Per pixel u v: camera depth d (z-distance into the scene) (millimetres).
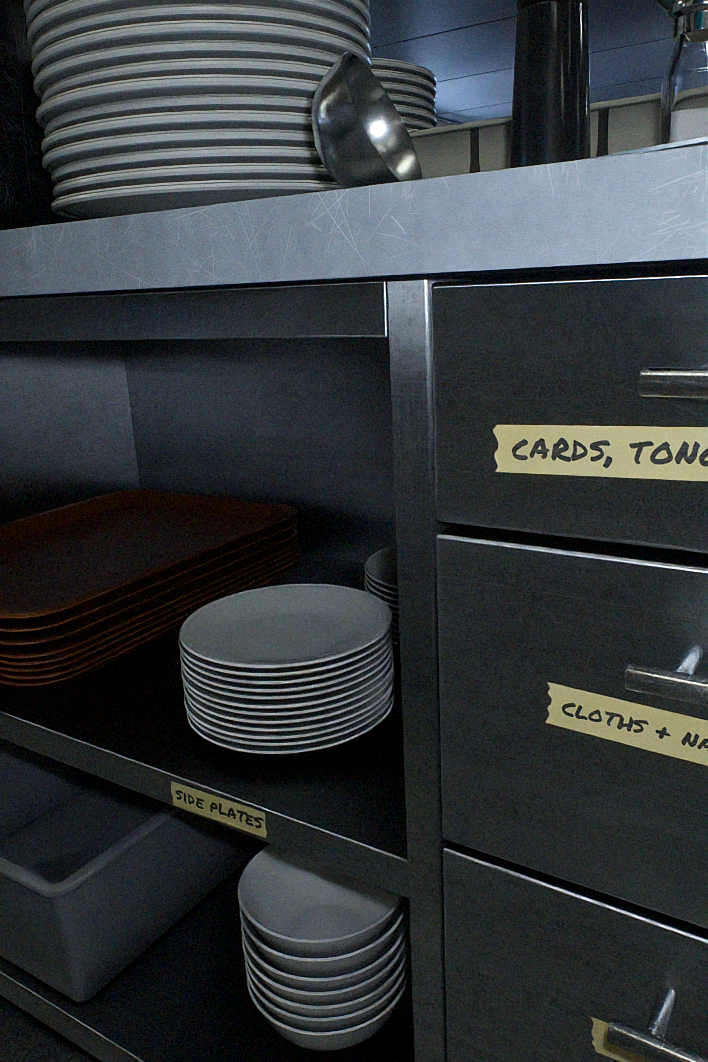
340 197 400
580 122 542
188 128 561
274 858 829
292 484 1174
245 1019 827
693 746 410
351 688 665
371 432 1081
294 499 1179
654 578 399
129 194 568
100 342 1247
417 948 552
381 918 726
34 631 784
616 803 442
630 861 446
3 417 1127
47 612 767
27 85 714
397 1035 801
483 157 720
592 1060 496
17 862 1068
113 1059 815
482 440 428
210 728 667
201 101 548
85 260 503
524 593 438
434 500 458
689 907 435
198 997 856
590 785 447
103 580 905
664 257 331
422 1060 578
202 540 1032
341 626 730
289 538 1053
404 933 782
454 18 4945
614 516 401
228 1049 795
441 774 501
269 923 783
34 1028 1066
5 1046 1042
